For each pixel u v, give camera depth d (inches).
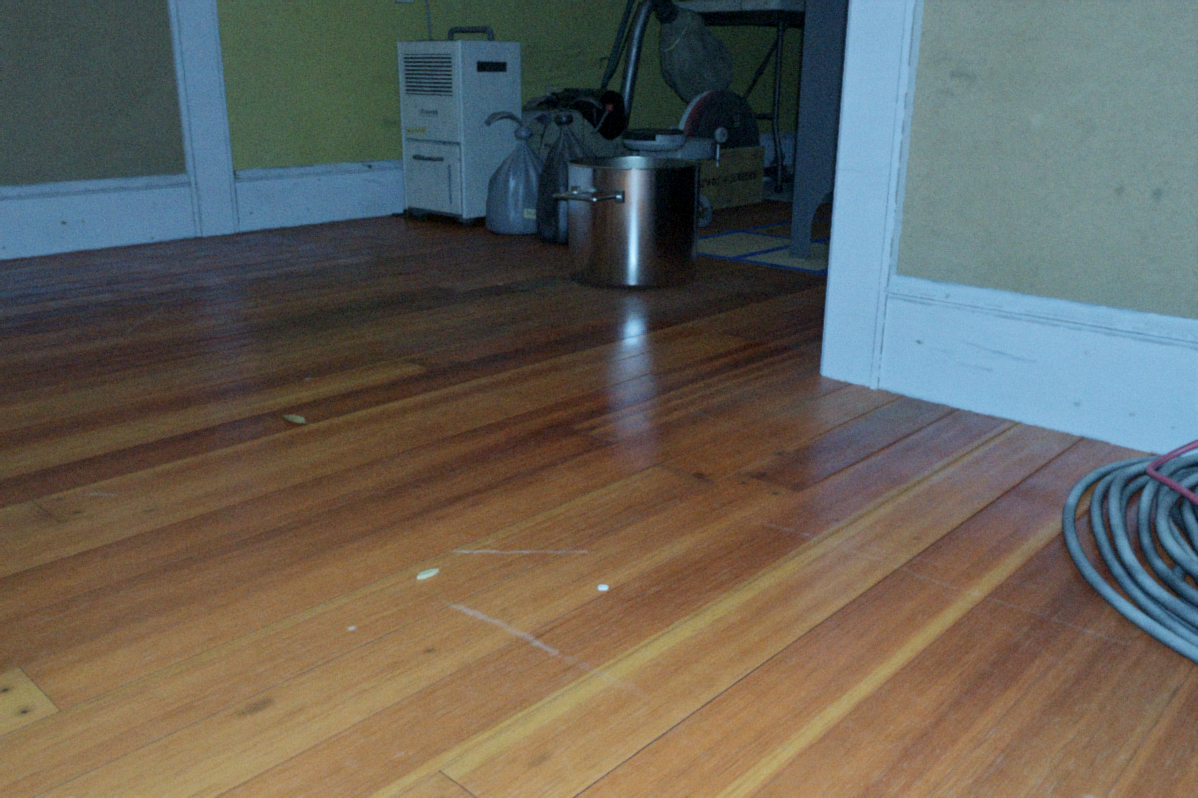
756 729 31.16
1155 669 34.47
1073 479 50.47
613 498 47.75
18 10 100.82
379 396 62.12
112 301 86.21
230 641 35.64
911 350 62.23
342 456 52.55
